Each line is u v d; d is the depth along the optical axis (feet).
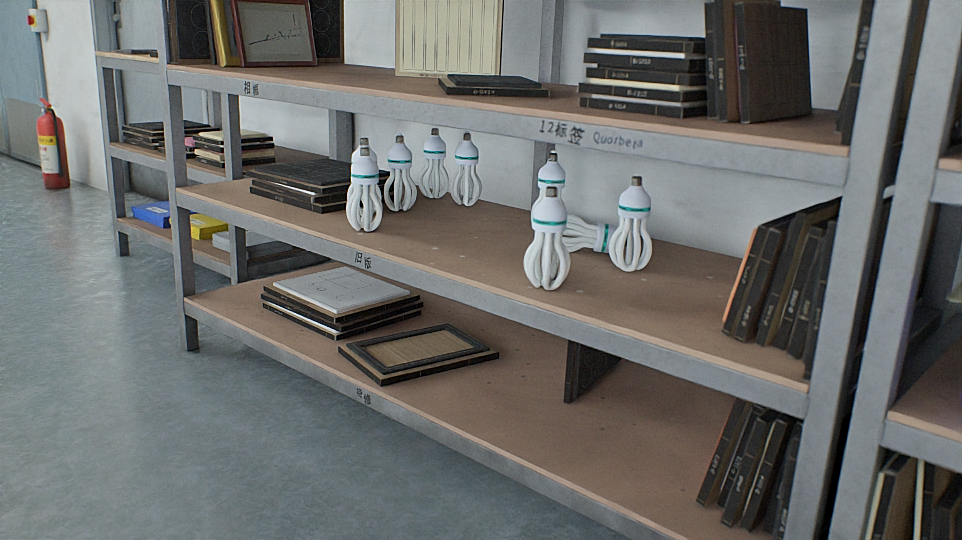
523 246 5.791
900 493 3.684
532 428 5.375
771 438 4.133
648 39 4.338
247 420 6.493
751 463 4.201
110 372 7.257
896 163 3.437
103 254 10.744
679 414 5.652
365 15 9.010
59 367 7.317
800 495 3.790
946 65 3.054
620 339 4.312
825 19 5.778
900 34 3.139
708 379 4.000
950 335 4.474
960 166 3.091
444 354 6.306
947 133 3.171
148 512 5.251
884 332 3.393
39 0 14.829
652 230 7.068
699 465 4.996
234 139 8.352
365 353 6.267
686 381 6.191
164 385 7.045
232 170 8.415
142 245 11.226
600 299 4.722
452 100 4.803
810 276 3.817
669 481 4.806
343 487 5.617
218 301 7.521
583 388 5.826
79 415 6.468
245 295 7.710
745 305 4.077
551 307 4.596
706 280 5.162
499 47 6.371
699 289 4.976
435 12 6.369
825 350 3.577
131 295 9.239
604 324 4.368
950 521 3.695
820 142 3.481
